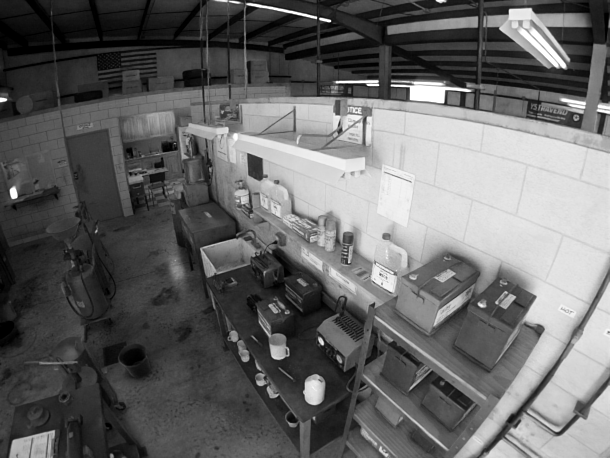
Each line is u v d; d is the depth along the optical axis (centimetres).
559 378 84.9
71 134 492.9
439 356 88.7
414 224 141.9
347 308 209.3
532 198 88.3
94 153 543.7
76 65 658.5
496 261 106.6
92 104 497.3
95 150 542.8
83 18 492.0
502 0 335.4
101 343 279.0
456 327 100.6
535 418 90.4
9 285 337.8
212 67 902.9
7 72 545.4
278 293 239.1
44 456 93.7
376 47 753.1
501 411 110.3
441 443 89.5
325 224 189.7
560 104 631.0
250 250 322.5
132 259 452.6
